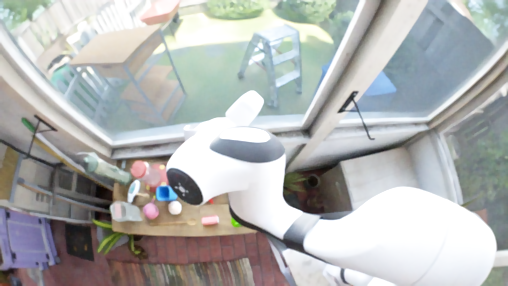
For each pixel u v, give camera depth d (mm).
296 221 247
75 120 459
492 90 349
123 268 1080
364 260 122
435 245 74
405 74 535
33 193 506
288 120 831
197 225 676
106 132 662
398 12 220
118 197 685
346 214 788
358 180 1085
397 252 96
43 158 611
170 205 665
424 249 79
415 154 1218
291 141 836
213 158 225
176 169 206
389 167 1137
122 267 1082
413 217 100
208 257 1260
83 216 1039
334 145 1068
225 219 697
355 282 404
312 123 805
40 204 555
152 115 630
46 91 276
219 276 1187
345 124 855
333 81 529
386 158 1168
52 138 466
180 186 217
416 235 90
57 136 468
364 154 1444
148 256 1193
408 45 389
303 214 260
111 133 680
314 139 859
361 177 1094
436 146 945
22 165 434
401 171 1133
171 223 660
